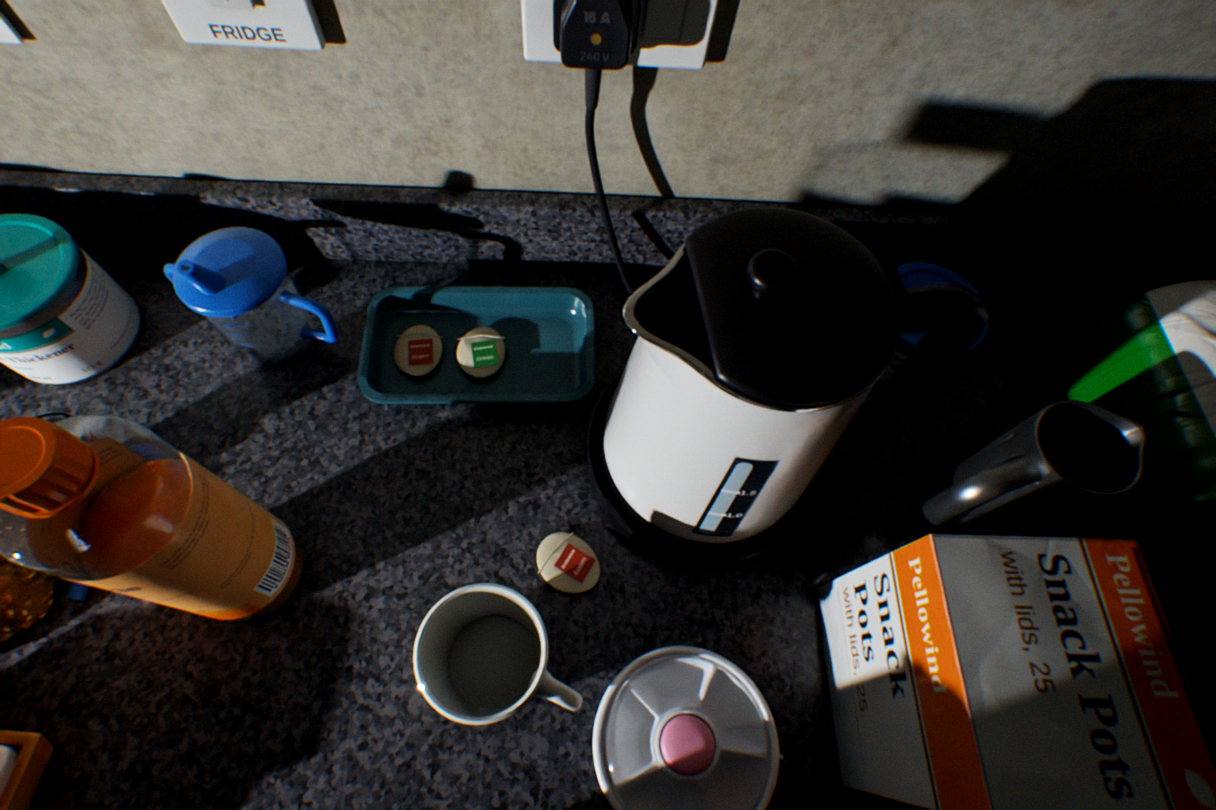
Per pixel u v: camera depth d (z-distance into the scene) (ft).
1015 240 1.772
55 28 1.322
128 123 1.529
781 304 0.993
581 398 1.648
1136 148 1.565
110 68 1.399
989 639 1.001
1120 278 1.921
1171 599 1.577
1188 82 1.406
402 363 1.716
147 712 1.372
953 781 0.987
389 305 1.774
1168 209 1.750
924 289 1.094
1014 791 0.914
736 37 1.315
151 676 1.401
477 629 1.454
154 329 1.762
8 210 1.714
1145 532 1.519
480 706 1.388
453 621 1.352
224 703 1.385
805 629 1.506
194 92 1.449
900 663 1.146
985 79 1.397
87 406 1.658
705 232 1.065
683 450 1.169
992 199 1.720
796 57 1.354
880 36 1.310
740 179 1.668
